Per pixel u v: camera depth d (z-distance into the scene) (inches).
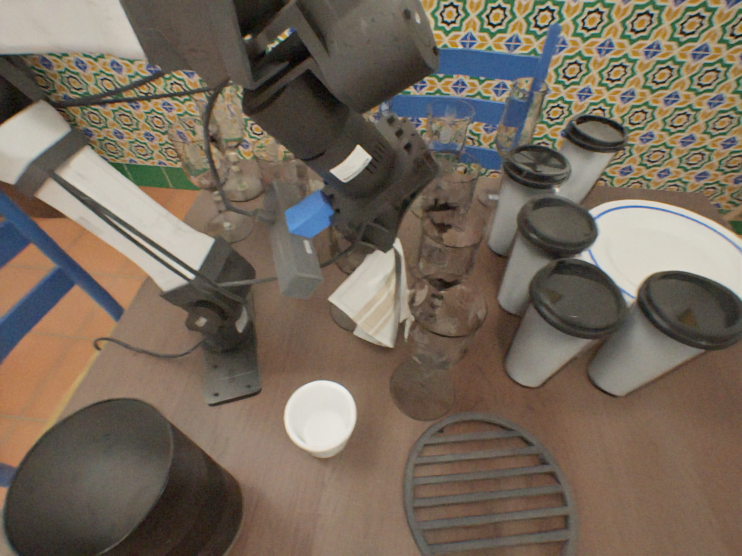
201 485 11.76
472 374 19.95
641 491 16.52
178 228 15.60
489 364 20.32
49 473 10.71
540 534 14.94
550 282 15.61
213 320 16.96
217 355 20.13
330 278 24.04
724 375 19.97
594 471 17.02
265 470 16.99
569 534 14.94
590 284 15.55
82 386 19.45
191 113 63.76
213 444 17.69
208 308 16.30
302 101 9.08
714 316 14.58
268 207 14.55
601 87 53.14
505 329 21.70
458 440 17.18
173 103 62.75
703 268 22.16
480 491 16.50
